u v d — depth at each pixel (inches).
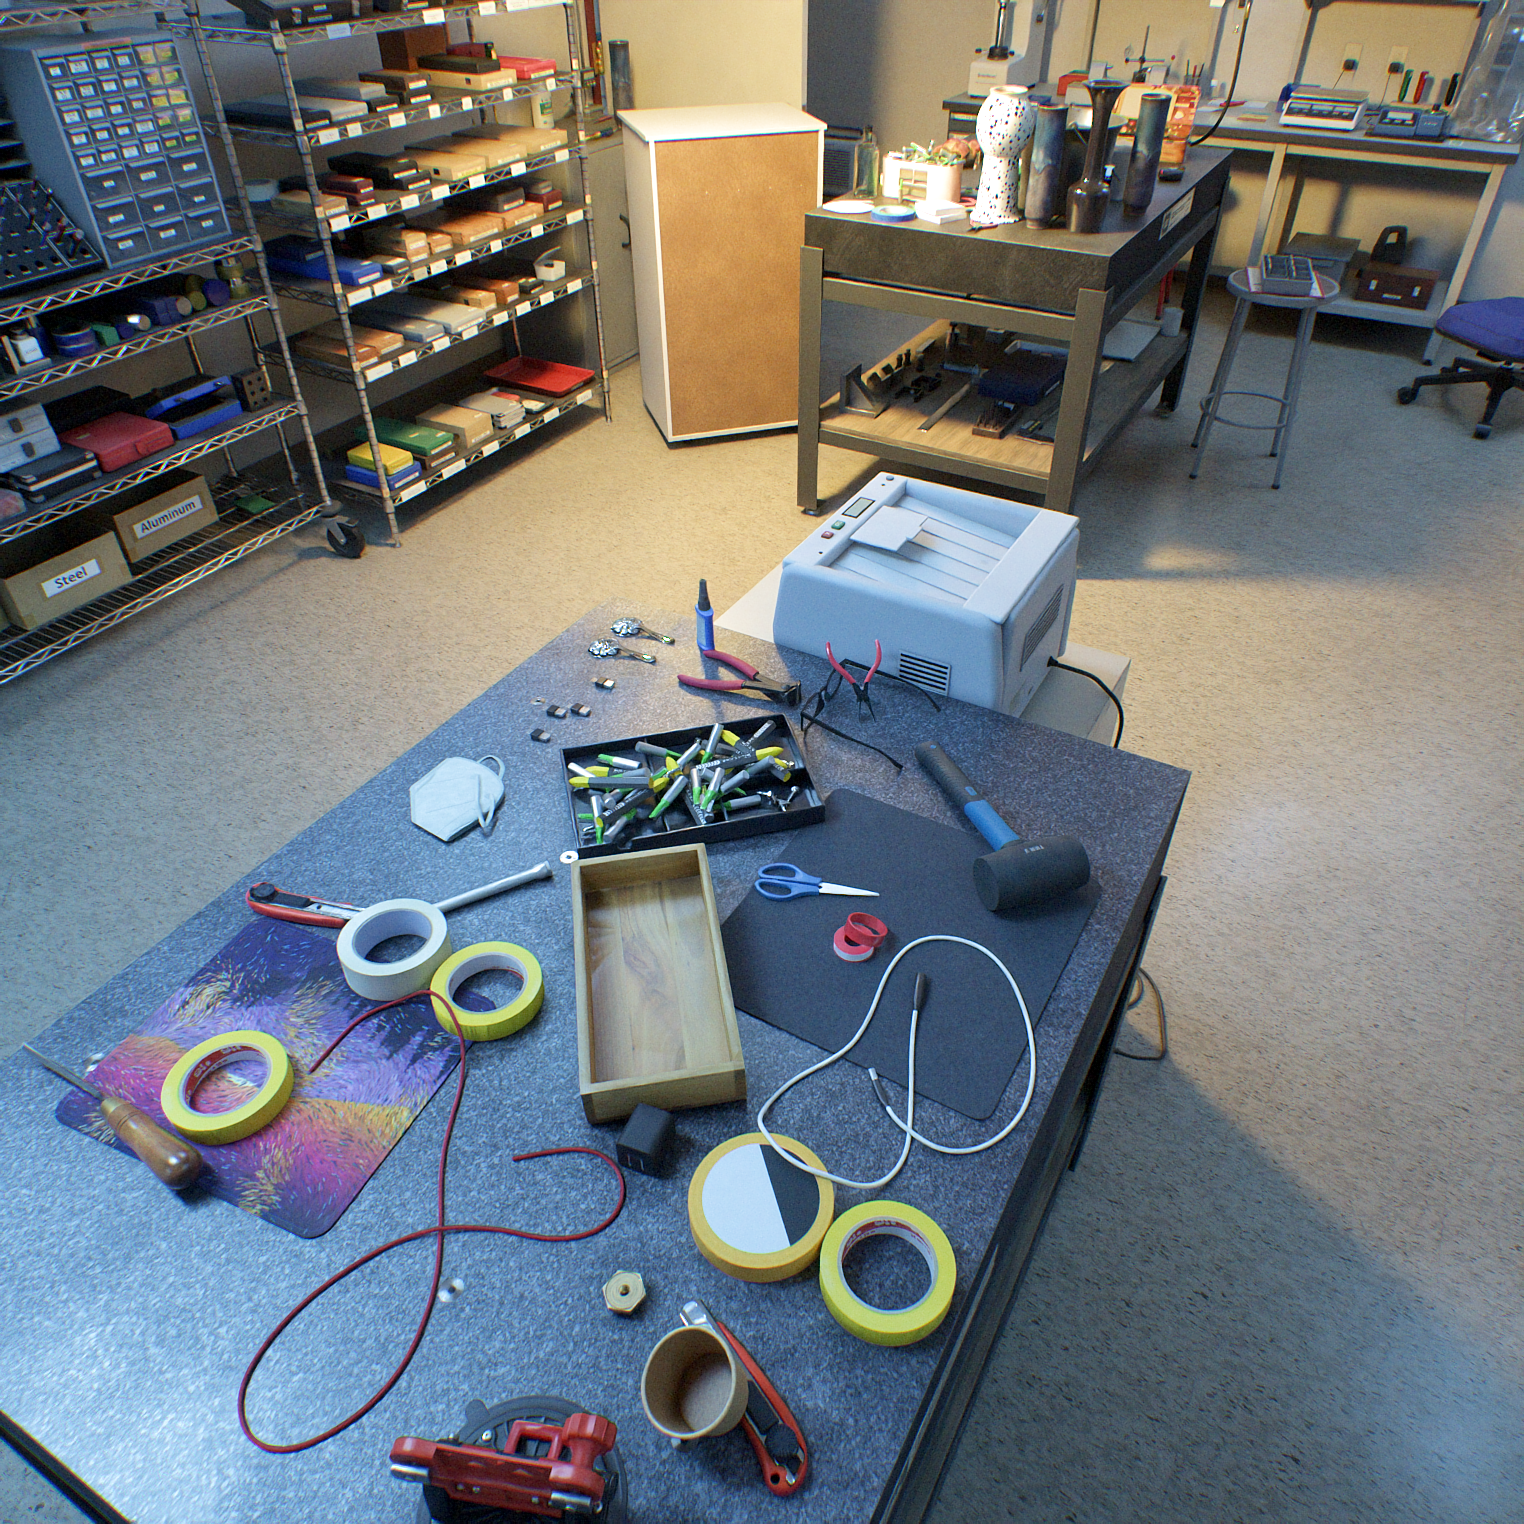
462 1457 29.25
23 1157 40.40
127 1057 43.62
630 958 46.96
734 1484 32.31
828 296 134.21
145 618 133.38
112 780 110.27
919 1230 37.26
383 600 136.49
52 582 117.44
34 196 104.62
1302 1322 69.70
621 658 65.12
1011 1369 67.58
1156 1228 74.45
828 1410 33.84
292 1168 39.95
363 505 156.13
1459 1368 67.59
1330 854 101.97
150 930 95.02
